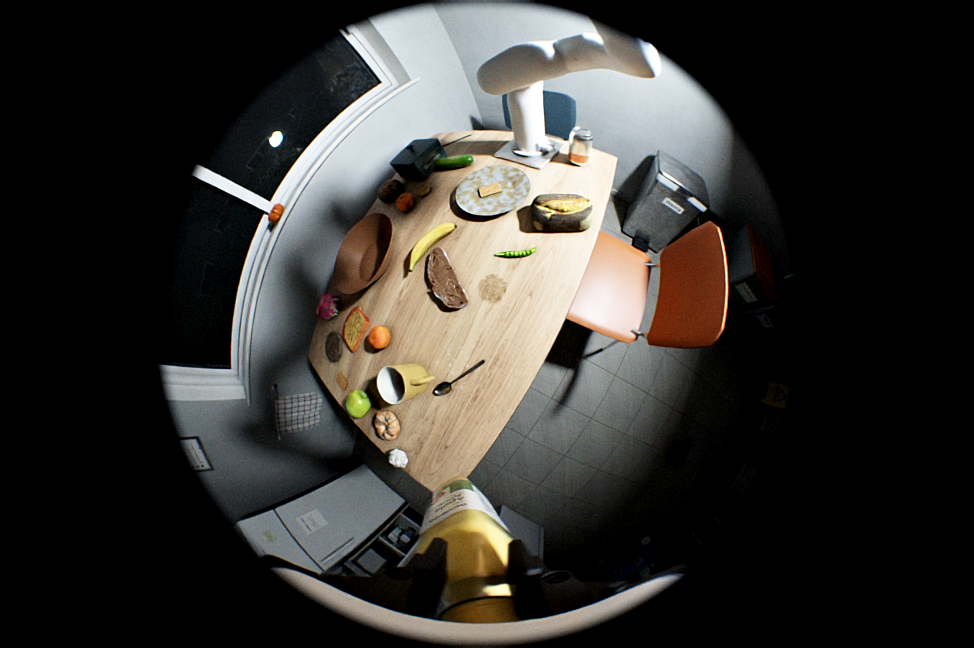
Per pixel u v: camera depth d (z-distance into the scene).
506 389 0.373
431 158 0.469
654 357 0.848
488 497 1.002
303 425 0.719
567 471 0.900
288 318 0.572
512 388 0.371
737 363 0.532
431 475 0.391
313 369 0.791
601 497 0.782
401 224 0.512
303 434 0.779
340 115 0.324
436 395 0.412
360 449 1.347
